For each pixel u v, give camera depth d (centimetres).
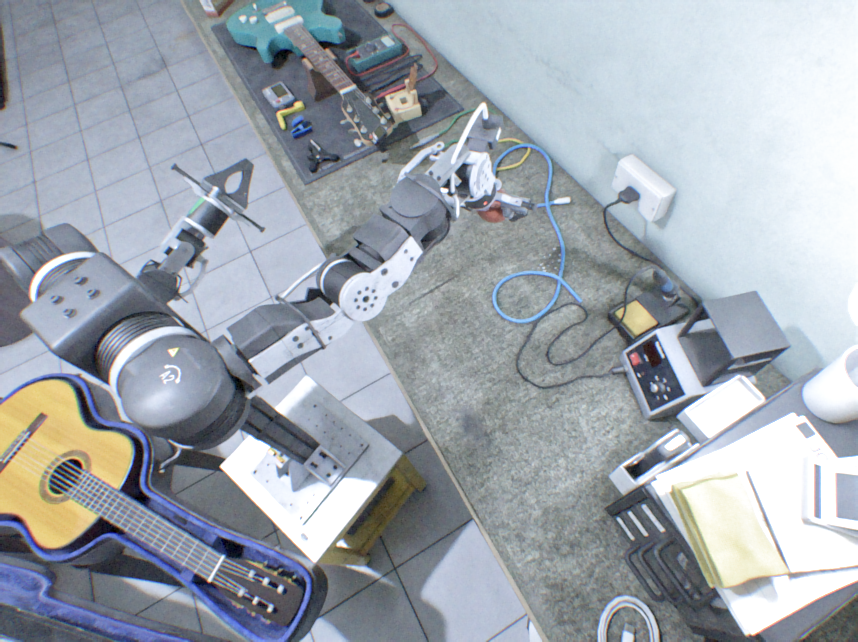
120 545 109.4
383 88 134.5
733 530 48.2
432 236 60.8
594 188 105.5
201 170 248.3
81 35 334.2
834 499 49.8
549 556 72.7
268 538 154.4
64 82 305.9
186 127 268.0
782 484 51.9
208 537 100.9
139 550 101.8
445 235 62.2
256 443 121.1
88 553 104.2
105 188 249.7
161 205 238.4
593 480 77.3
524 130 119.9
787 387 58.5
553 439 81.3
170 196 241.0
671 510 52.7
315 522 110.0
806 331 74.1
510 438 82.2
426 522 151.5
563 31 89.4
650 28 72.1
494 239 104.0
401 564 146.5
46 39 336.9
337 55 145.1
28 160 269.1
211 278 211.3
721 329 64.9
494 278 98.9
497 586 140.6
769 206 69.1
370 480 113.4
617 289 94.4
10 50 334.8
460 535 148.5
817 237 64.9
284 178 121.7
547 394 85.3
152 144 263.8
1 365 200.5
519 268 99.5
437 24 133.5
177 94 285.1
